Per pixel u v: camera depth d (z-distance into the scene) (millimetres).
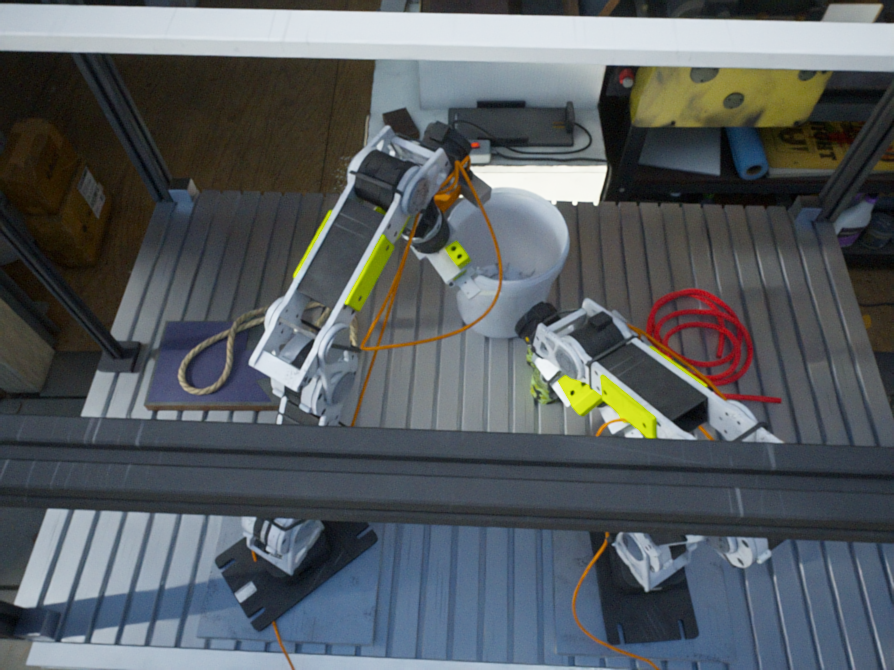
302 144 2682
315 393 762
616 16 1671
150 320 1259
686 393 696
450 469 357
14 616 955
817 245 1343
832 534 356
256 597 982
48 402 2111
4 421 362
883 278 2339
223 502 352
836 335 1236
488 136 1610
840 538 361
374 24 510
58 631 987
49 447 364
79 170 2279
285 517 371
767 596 1006
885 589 1011
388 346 793
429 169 740
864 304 2276
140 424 361
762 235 1356
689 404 684
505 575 1023
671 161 1956
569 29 506
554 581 1002
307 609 983
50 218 2169
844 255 2225
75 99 2822
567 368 792
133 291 1293
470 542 1049
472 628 986
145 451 363
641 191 1970
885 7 1723
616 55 500
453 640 978
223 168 2617
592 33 503
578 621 939
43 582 1021
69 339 2227
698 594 991
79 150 2670
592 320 782
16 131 2129
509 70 1607
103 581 1023
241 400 1148
